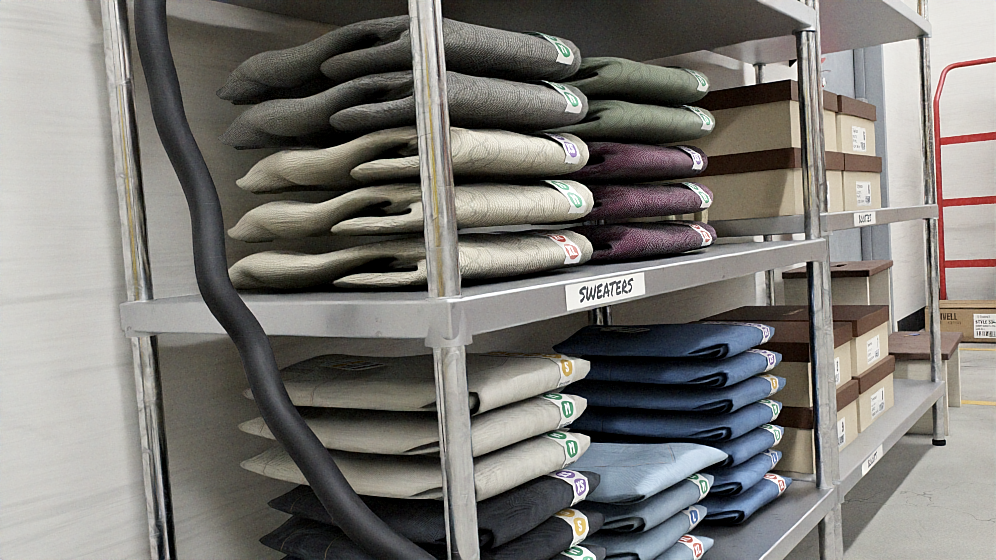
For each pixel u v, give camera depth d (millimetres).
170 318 848
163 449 908
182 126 694
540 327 1568
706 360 1307
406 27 763
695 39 1396
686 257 1065
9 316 836
